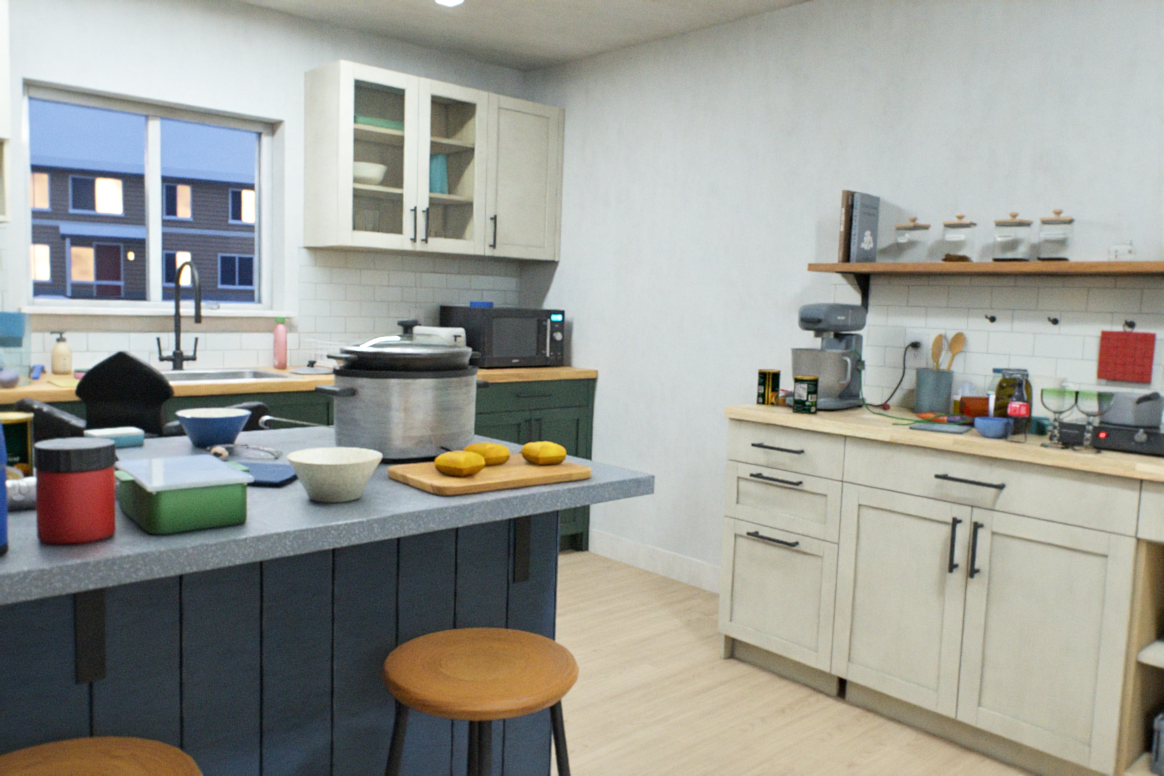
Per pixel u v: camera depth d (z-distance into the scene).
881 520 2.784
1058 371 2.945
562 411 4.429
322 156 3.948
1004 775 2.524
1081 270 2.687
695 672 3.153
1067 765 2.475
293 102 4.022
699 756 2.570
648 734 2.690
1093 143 2.853
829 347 3.313
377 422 1.798
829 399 3.141
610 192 4.423
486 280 4.804
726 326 3.937
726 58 3.881
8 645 1.310
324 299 4.200
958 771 2.537
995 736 2.616
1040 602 2.450
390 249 4.105
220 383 3.281
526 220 4.547
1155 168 2.731
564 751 1.564
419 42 4.351
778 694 2.998
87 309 3.499
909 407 3.326
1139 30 2.748
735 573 3.204
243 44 3.853
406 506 1.468
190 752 1.503
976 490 2.557
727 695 2.977
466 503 1.508
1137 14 2.750
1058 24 2.914
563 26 4.014
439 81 4.509
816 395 2.988
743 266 3.859
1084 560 2.365
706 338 4.021
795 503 3.009
